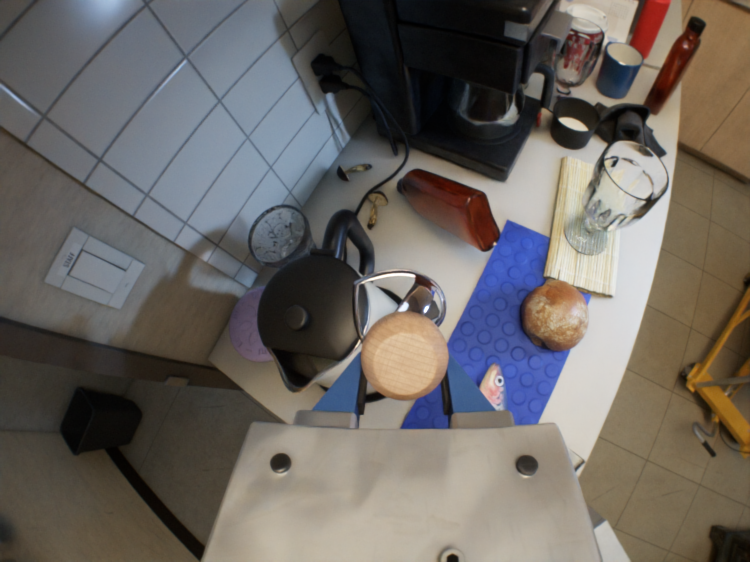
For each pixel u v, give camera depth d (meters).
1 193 0.208
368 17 0.384
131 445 1.538
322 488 0.081
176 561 1.093
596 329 0.459
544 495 0.074
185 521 1.347
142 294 0.408
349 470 0.086
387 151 0.641
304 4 0.405
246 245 0.548
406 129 0.579
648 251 0.475
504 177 0.547
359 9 0.377
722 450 0.973
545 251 0.511
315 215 0.626
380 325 0.127
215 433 1.471
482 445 0.090
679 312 1.208
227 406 1.504
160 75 0.296
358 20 0.397
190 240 0.440
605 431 1.142
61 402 1.278
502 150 0.543
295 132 0.528
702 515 0.909
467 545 0.066
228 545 0.066
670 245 1.306
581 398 0.434
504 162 0.535
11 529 0.668
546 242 0.515
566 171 0.538
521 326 0.483
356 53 0.462
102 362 0.369
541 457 0.084
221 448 1.441
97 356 0.359
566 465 0.081
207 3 0.293
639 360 1.195
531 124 0.553
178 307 0.476
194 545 1.253
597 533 0.460
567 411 0.433
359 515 0.074
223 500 0.077
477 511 0.073
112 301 0.362
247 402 1.491
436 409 0.471
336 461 0.088
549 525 0.067
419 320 0.126
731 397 0.969
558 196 0.531
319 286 0.326
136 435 1.552
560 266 0.490
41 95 0.202
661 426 1.086
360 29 0.411
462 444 0.091
